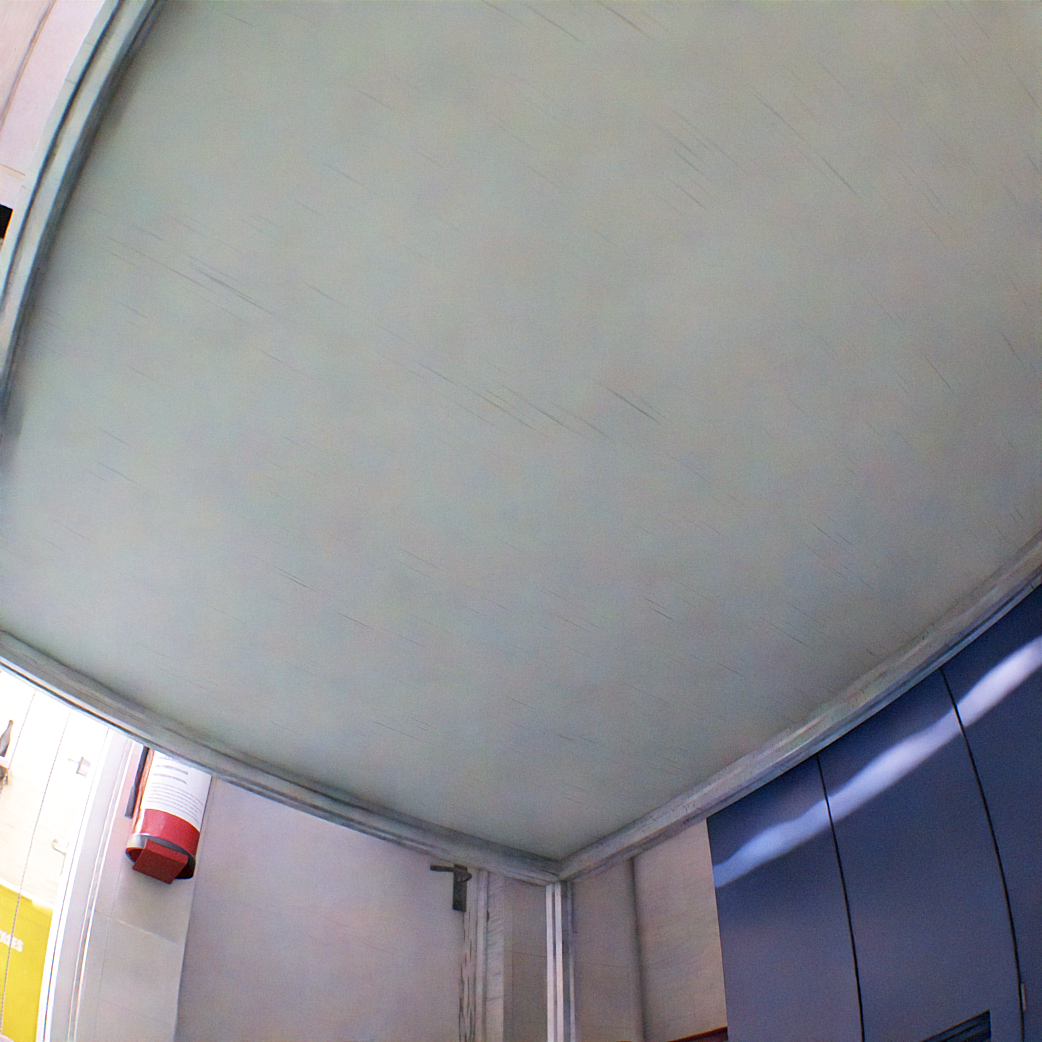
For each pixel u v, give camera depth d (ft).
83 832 4.849
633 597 3.046
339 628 3.187
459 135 1.868
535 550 2.878
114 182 1.885
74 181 1.833
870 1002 2.827
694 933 5.977
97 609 3.160
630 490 2.685
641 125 1.835
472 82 1.762
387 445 2.564
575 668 3.349
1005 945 2.331
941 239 1.971
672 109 1.796
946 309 2.138
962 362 2.268
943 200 1.879
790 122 1.787
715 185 1.942
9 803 8.781
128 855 4.268
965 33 1.461
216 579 3.005
